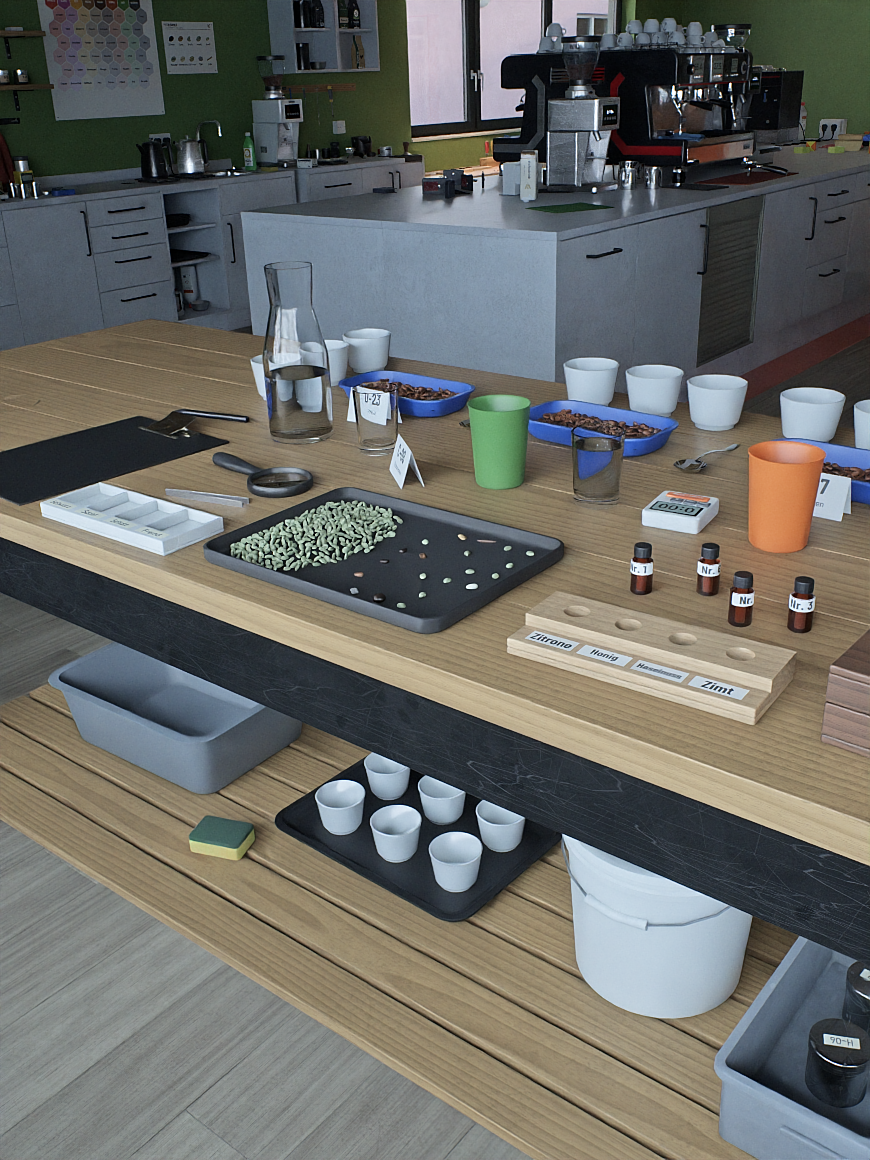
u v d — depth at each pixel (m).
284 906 1.773
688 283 4.922
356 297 4.722
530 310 4.204
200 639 1.291
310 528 1.272
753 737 0.877
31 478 1.500
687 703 0.921
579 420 1.612
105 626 1.413
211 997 1.924
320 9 7.557
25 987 1.959
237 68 7.296
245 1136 1.669
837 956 1.624
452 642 1.039
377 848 1.858
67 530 1.329
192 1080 1.766
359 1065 1.783
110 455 1.582
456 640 1.042
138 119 6.813
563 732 0.925
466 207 4.850
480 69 9.380
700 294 5.038
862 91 10.797
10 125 6.195
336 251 4.704
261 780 2.093
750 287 5.467
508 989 1.599
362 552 1.231
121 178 6.794
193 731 2.250
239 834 1.893
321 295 4.843
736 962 1.542
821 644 1.014
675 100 5.666
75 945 2.051
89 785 2.095
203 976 1.970
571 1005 1.568
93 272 6.136
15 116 6.205
